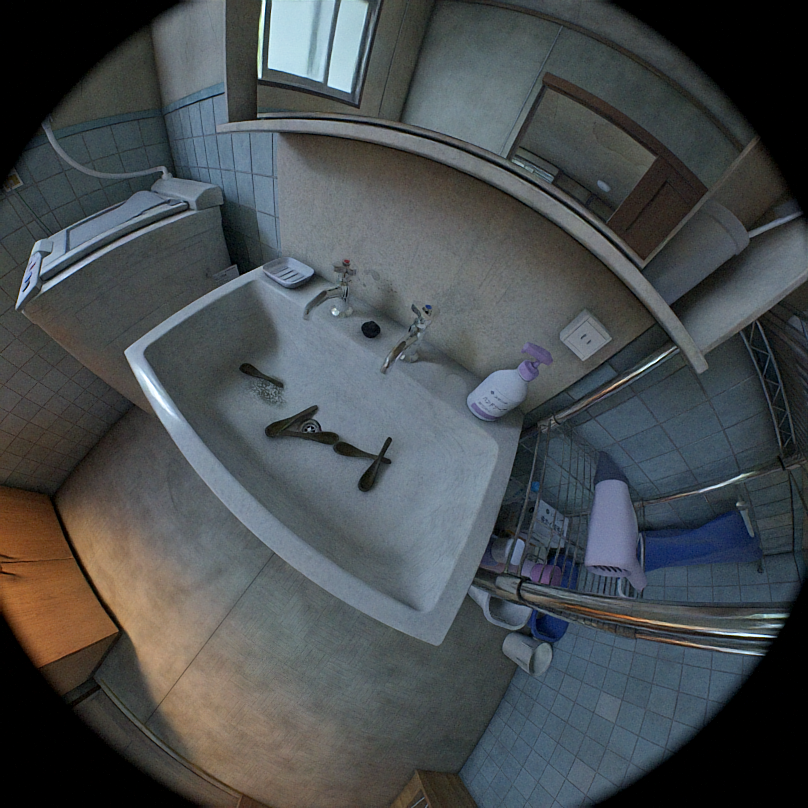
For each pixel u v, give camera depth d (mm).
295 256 476
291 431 419
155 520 634
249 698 377
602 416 339
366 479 427
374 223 324
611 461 291
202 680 349
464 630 775
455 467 436
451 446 445
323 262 448
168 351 314
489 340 377
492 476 345
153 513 645
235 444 361
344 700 485
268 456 394
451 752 354
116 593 375
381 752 338
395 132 123
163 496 703
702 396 178
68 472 470
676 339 108
